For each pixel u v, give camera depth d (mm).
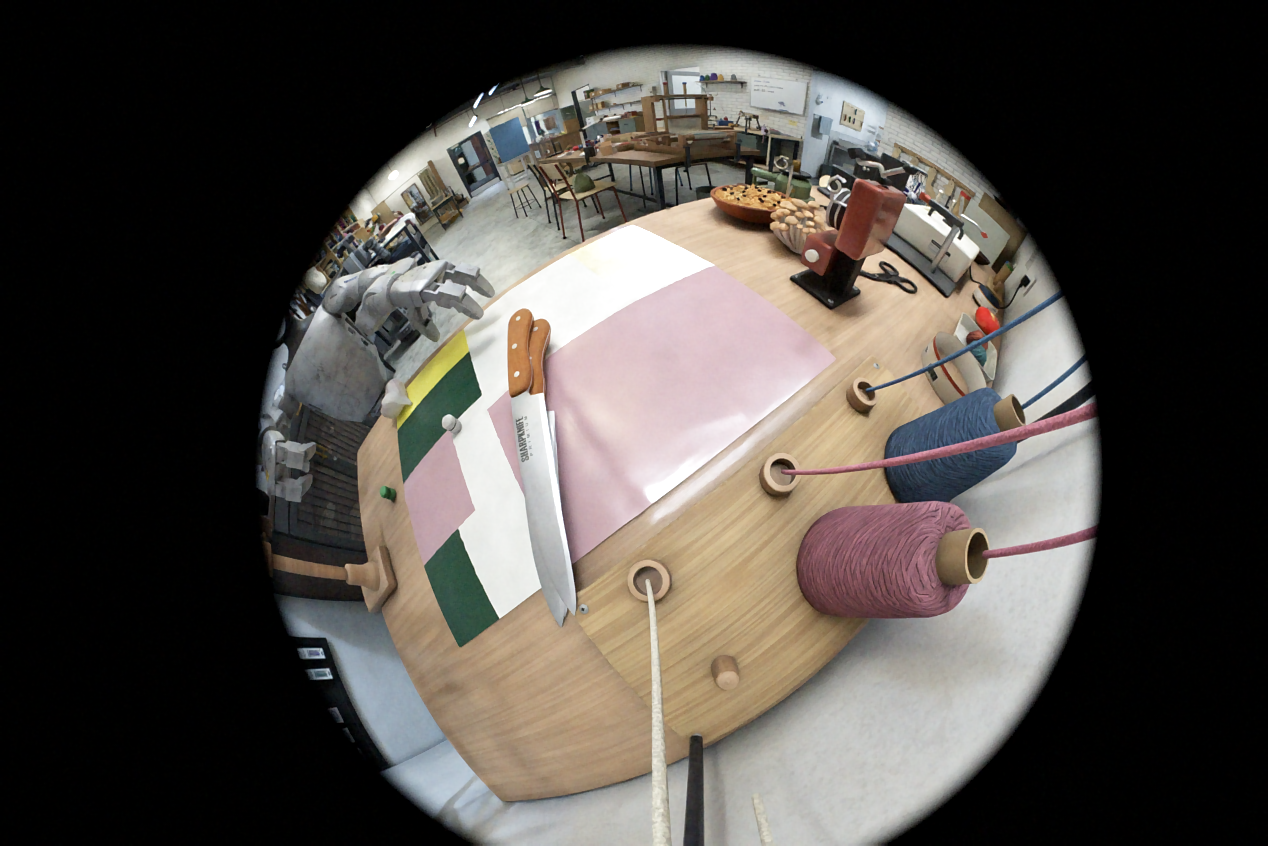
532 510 232
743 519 233
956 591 84
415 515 270
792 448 246
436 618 232
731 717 183
